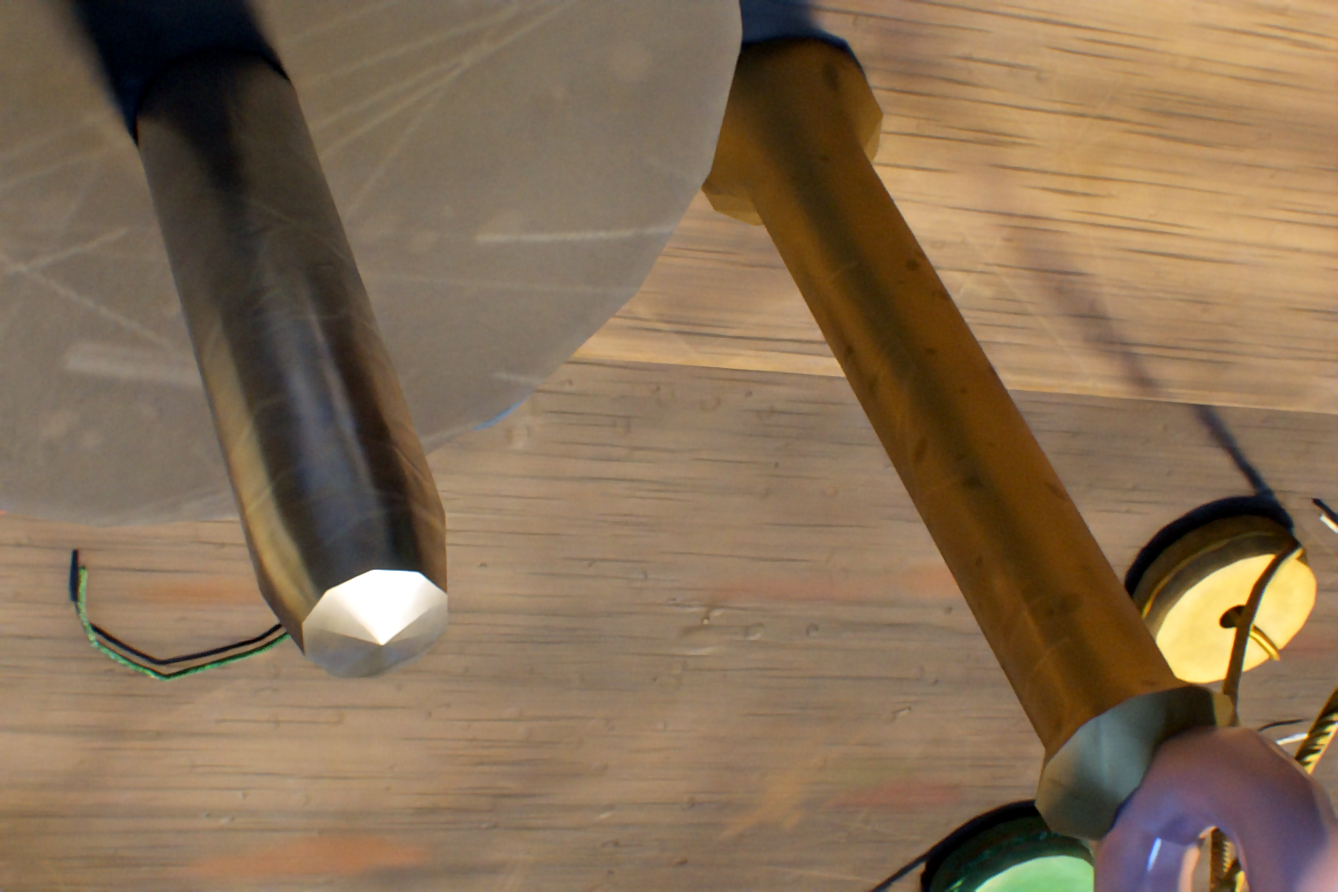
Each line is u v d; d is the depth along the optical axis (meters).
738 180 0.235
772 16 0.233
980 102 0.247
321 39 0.126
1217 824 0.175
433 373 0.142
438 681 0.306
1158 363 0.279
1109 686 0.185
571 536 0.297
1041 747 0.351
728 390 0.289
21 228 0.127
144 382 0.136
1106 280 0.268
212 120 0.120
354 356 0.110
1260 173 0.265
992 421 0.205
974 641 0.332
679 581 0.307
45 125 0.124
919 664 0.331
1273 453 0.326
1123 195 0.261
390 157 0.132
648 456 0.292
